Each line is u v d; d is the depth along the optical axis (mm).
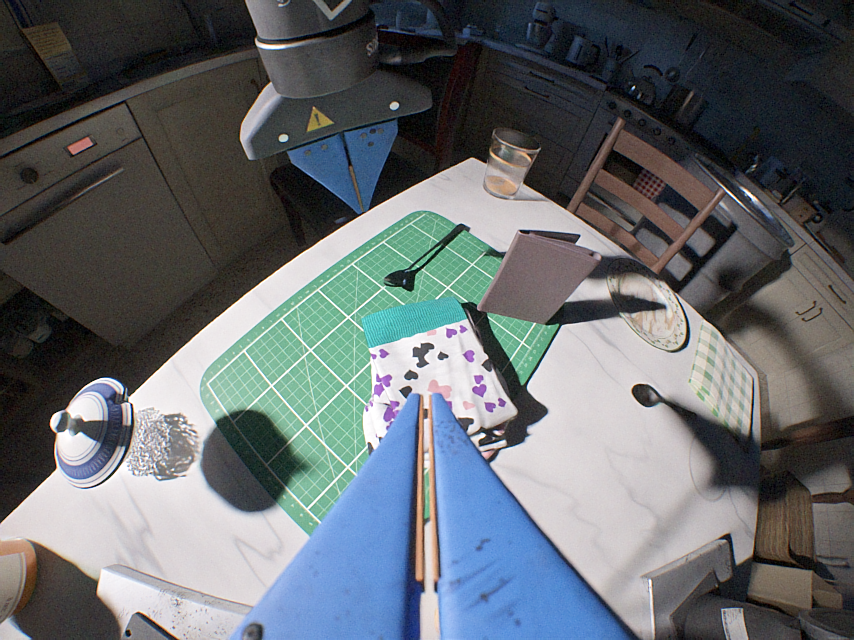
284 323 260
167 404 196
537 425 247
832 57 444
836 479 605
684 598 144
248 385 222
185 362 221
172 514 149
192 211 818
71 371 712
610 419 258
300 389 230
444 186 425
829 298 828
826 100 565
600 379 283
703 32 856
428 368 242
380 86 126
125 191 556
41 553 91
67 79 359
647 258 719
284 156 1023
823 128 703
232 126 746
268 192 1085
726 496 215
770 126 911
